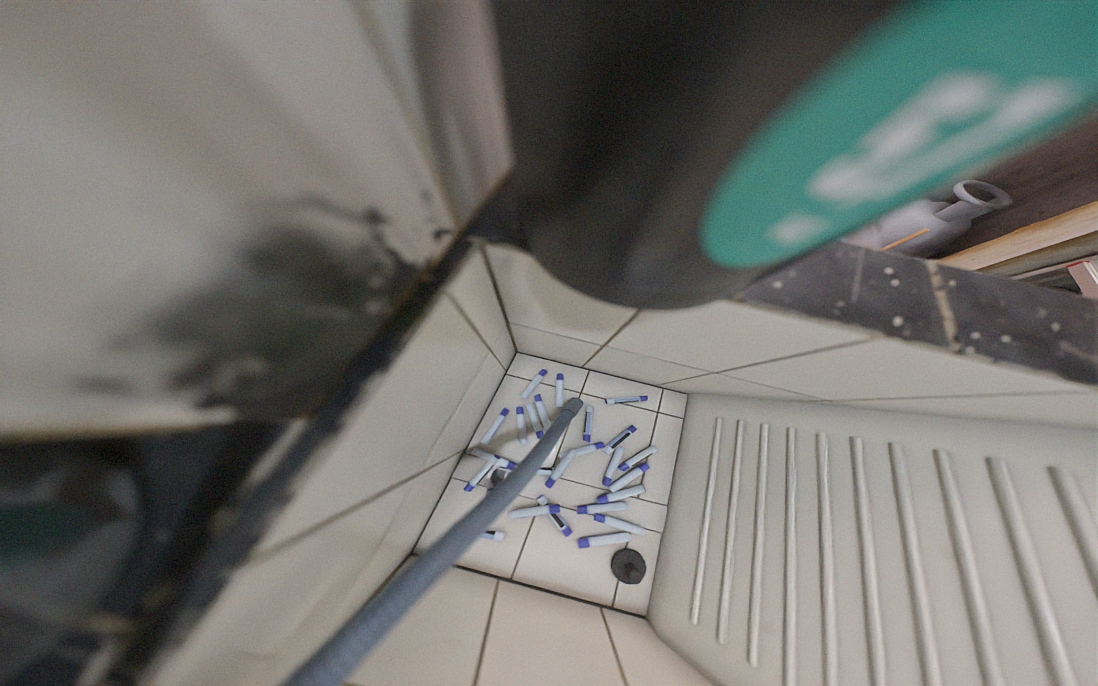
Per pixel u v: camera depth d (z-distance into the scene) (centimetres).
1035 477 20.8
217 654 9.9
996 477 21.7
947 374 17.7
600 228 9.0
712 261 9.1
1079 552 18.3
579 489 37.5
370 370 12.2
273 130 6.3
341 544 15.3
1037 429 21.9
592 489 37.7
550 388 43.4
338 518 14.0
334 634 11.6
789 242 8.0
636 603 32.8
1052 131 5.3
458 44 10.1
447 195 13.4
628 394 44.0
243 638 10.8
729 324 18.4
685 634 28.2
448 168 12.5
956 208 100.3
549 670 22.6
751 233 7.5
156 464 10.0
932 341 15.5
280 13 5.6
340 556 15.8
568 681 22.1
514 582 33.3
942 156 5.2
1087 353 16.0
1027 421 21.8
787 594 25.2
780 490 29.7
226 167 5.8
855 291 16.7
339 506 13.6
